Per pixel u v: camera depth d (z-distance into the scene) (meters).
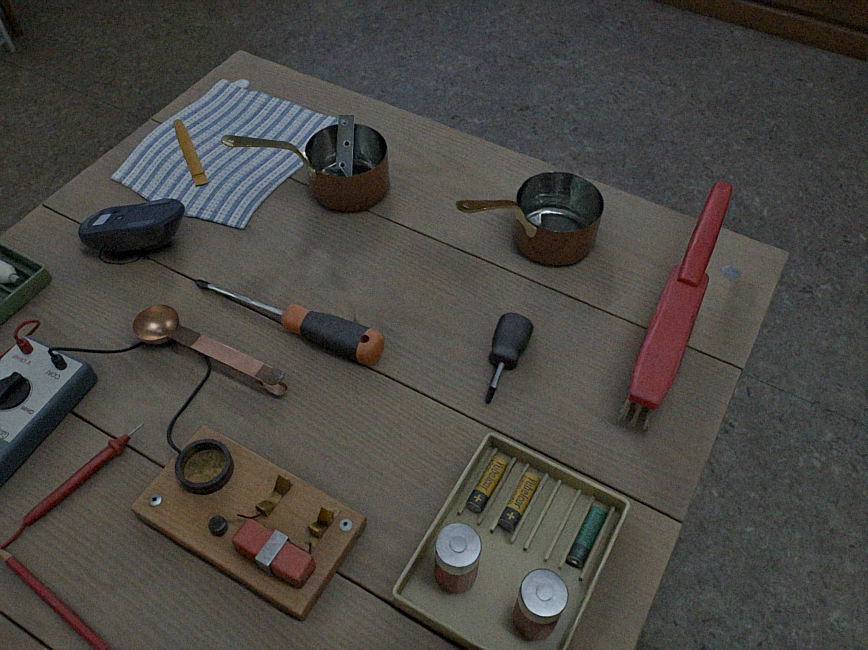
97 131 2.277
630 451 0.648
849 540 1.514
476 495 0.603
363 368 0.699
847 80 2.468
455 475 0.633
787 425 1.675
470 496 0.606
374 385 0.687
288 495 0.602
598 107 2.369
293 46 2.561
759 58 2.541
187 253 0.785
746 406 1.704
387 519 0.609
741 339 0.723
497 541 0.596
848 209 2.098
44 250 0.786
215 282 0.761
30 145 2.234
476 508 0.601
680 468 0.639
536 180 0.787
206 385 0.686
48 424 0.644
